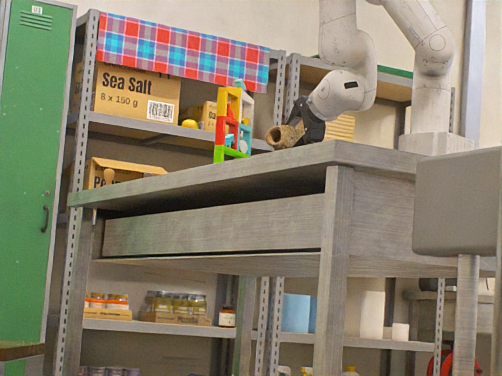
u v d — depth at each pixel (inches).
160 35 177.80
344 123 197.95
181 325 176.35
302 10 212.63
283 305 190.69
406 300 220.22
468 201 60.53
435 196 63.27
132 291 191.13
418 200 64.70
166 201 107.82
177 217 103.37
